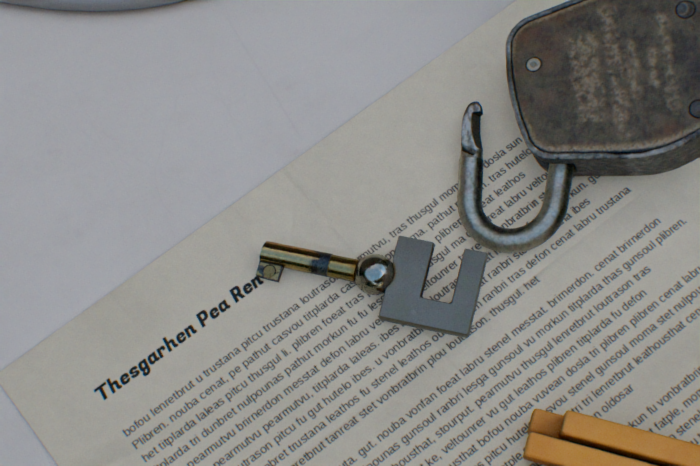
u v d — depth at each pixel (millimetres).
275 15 402
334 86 392
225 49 398
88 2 399
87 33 402
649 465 332
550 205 359
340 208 377
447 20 398
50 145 389
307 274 370
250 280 371
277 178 381
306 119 389
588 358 358
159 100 393
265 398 358
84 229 379
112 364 364
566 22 365
